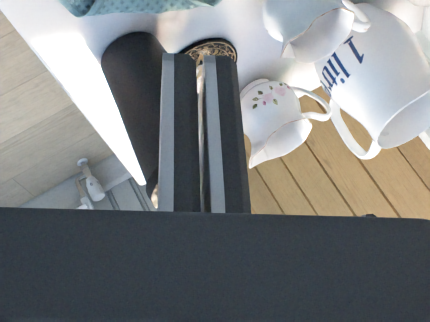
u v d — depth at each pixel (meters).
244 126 0.786
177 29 0.660
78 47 0.615
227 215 0.125
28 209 0.121
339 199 1.546
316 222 0.126
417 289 0.120
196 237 0.121
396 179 1.385
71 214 0.121
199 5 0.625
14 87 1.843
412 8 0.841
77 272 0.115
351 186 1.504
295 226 0.125
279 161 1.716
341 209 1.547
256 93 0.773
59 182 2.332
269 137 0.827
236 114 0.160
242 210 0.140
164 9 0.611
